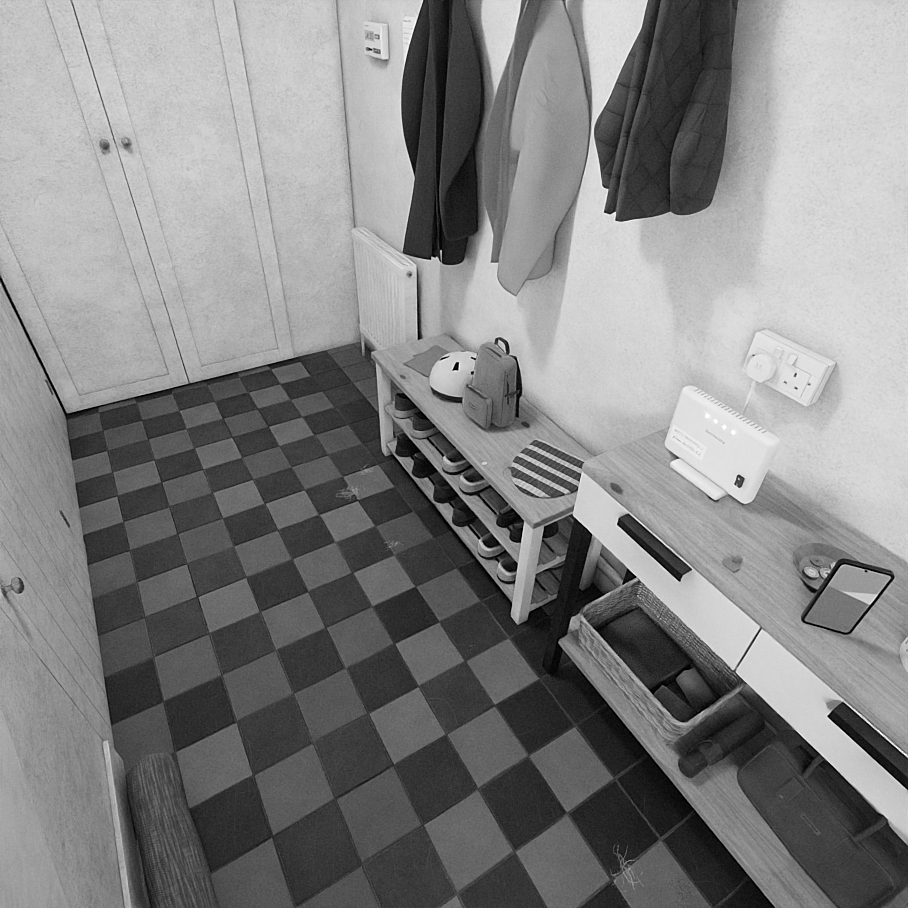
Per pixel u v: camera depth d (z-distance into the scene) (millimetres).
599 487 1188
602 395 1624
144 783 1345
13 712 964
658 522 1077
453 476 1948
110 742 1457
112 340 2497
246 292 2682
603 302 1509
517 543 1724
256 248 2596
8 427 1560
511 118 1402
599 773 1472
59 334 2379
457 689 1634
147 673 1645
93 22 1916
